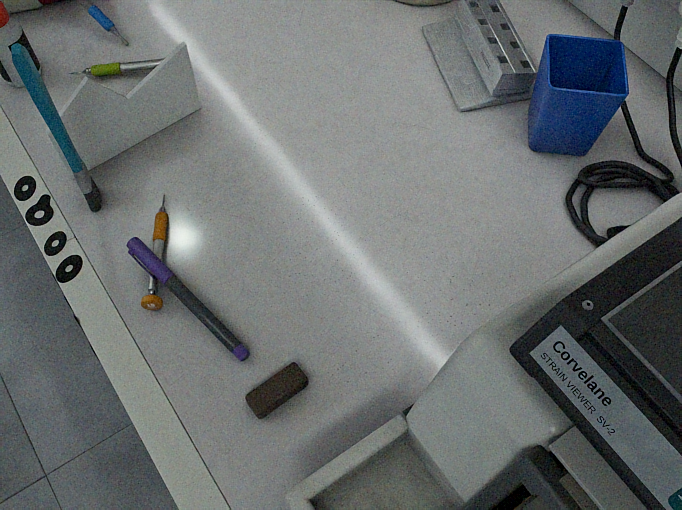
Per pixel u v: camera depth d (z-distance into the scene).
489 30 0.660
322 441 0.492
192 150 0.627
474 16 0.667
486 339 0.363
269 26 0.712
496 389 0.358
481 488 0.387
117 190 0.603
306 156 0.625
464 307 0.548
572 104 0.565
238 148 0.629
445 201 0.601
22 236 1.656
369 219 0.590
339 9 0.727
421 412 0.411
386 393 0.511
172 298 0.549
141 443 1.404
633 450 0.288
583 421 0.301
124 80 0.671
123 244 0.575
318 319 0.541
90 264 0.565
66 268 0.562
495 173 0.617
